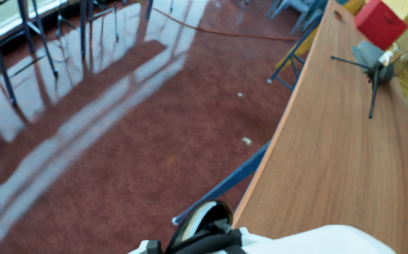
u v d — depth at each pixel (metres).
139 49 1.923
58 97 1.409
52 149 1.224
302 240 0.119
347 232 0.111
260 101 2.116
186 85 1.886
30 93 1.335
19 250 0.862
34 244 0.920
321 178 0.401
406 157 0.609
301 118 0.470
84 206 1.142
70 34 1.741
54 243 0.972
